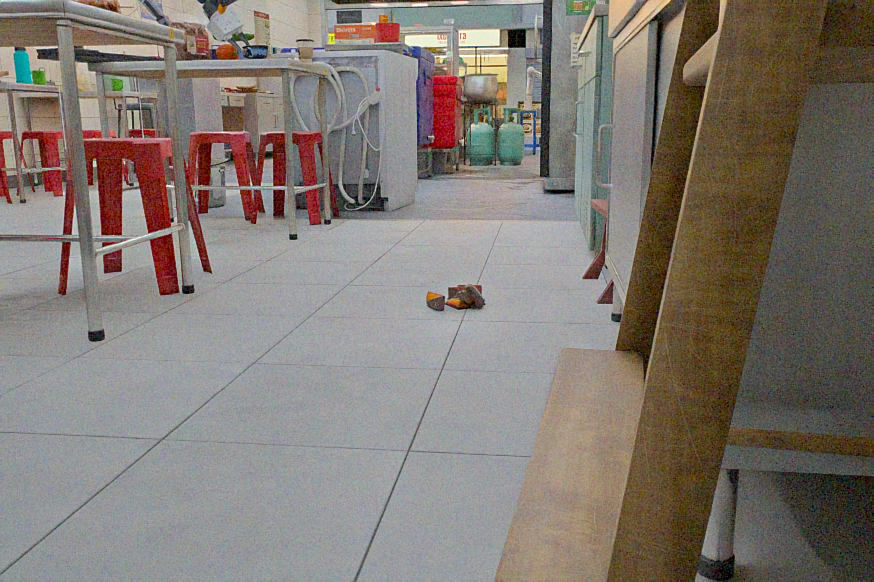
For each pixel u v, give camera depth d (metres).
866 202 0.726
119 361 1.646
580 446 0.510
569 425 0.545
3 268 2.725
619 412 0.569
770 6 0.283
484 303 2.092
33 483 1.090
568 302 2.148
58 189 5.448
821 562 0.882
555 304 2.126
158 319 1.997
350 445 1.210
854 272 0.741
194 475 1.110
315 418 1.321
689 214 0.299
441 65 11.480
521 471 1.114
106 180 2.517
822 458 0.783
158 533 0.953
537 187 5.882
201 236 2.561
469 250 3.030
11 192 5.795
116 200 2.559
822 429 0.777
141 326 1.930
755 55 0.287
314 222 3.825
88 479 1.100
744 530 0.952
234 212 4.384
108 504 1.027
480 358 1.648
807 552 0.902
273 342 1.781
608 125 1.818
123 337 1.832
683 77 0.628
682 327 0.305
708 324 0.303
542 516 0.420
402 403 1.387
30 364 1.630
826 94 0.711
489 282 2.425
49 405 1.391
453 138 7.432
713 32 0.628
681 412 0.310
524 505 0.432
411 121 4.713
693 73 0.535
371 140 4.293
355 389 1.462
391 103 4.321
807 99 0.714
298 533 0.951
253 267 2.709
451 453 1.181
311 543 0.928
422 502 1.026
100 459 1.165
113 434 1.259
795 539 0.930
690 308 0.304
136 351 1.719
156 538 0.942
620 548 0.323
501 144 8.781
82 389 1.474
